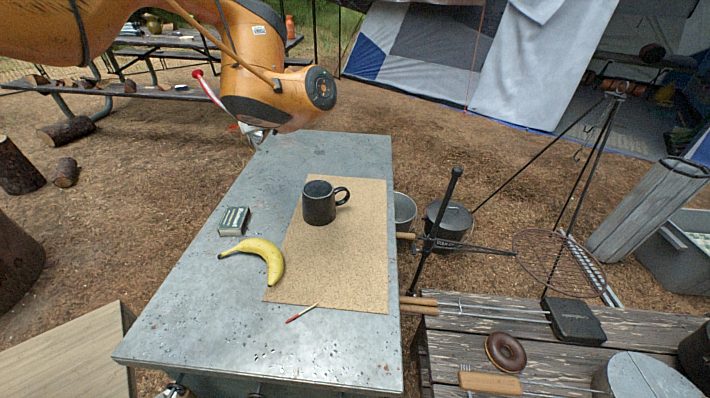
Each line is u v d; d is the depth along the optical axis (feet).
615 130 9.906
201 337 1.598
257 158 3.124
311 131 3.690
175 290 1.824
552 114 9.144
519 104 9.746
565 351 2.530
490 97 10.203
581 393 2.276
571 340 2.552
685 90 13.212
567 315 2.667
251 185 2.732
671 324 2.761
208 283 1.872
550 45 8.712
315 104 1.375
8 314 4.131
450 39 10.447
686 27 12.131
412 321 4.233
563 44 8.485
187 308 1.730
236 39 1.277
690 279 4.464
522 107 9.701
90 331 1.934
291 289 1.841
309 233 2.238
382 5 11.461
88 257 4.972
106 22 0.878
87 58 0.895
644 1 12.343
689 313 4.468
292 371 1.476
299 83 1.329
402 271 4.939
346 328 1.663
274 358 1.523
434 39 10.843
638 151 8.665
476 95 10.493
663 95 12.412
